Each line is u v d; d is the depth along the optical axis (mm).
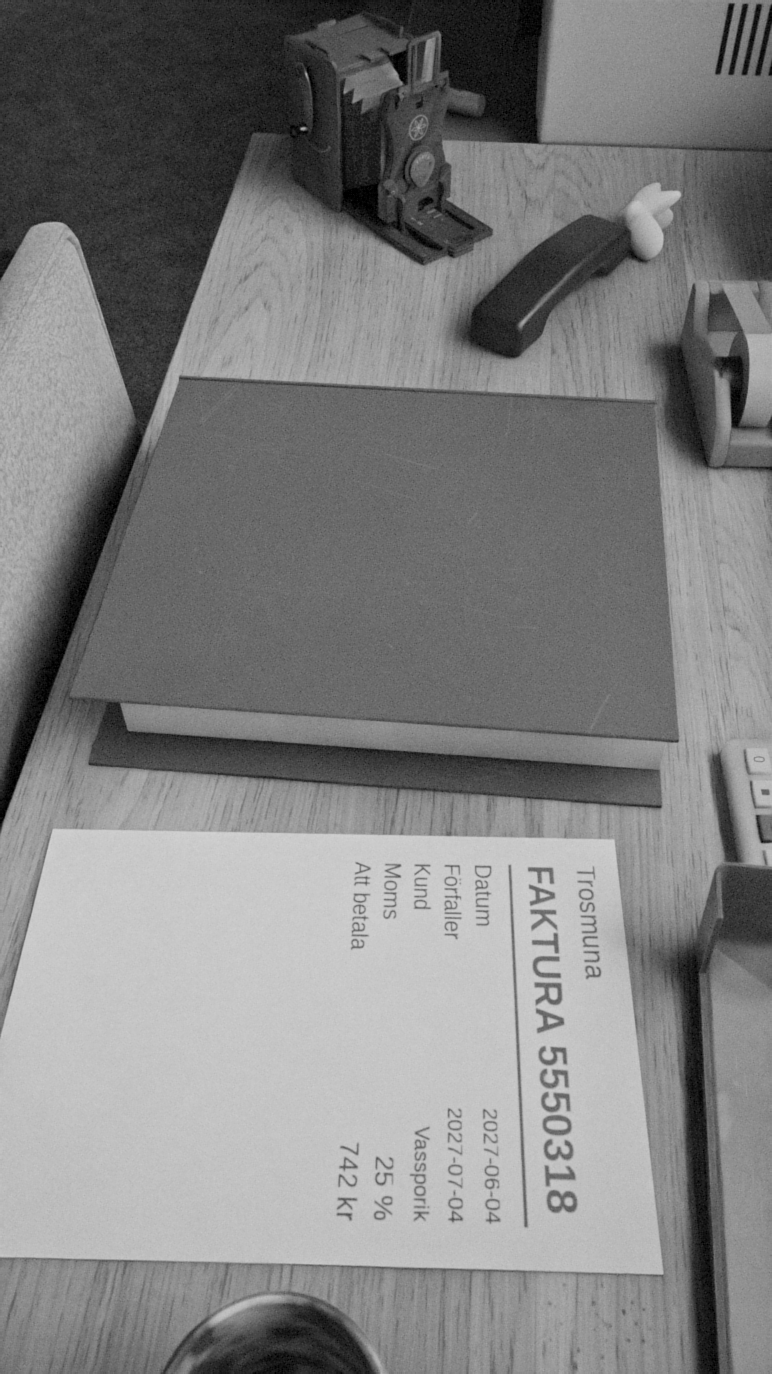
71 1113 536
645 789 646
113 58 2966
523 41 1347
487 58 1319
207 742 668
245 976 578
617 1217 506
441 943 589
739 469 821
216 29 3075
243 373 897
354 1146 526
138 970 581
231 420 764
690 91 1119
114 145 2675
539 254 929
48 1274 495
